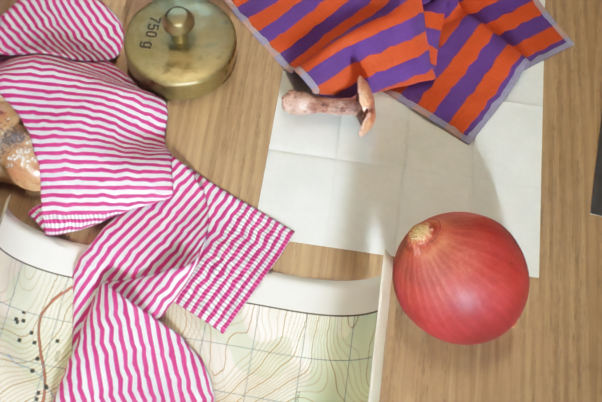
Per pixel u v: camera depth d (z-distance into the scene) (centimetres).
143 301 51.7
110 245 53.6
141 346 50.7
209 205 55.7
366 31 58.4
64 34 60.5
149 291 51.9
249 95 59.7
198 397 50.0
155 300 51.6
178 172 56.1
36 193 56.0
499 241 48.1
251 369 51.2
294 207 56.1
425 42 59.2
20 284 51.9
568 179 57.6
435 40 60.3
